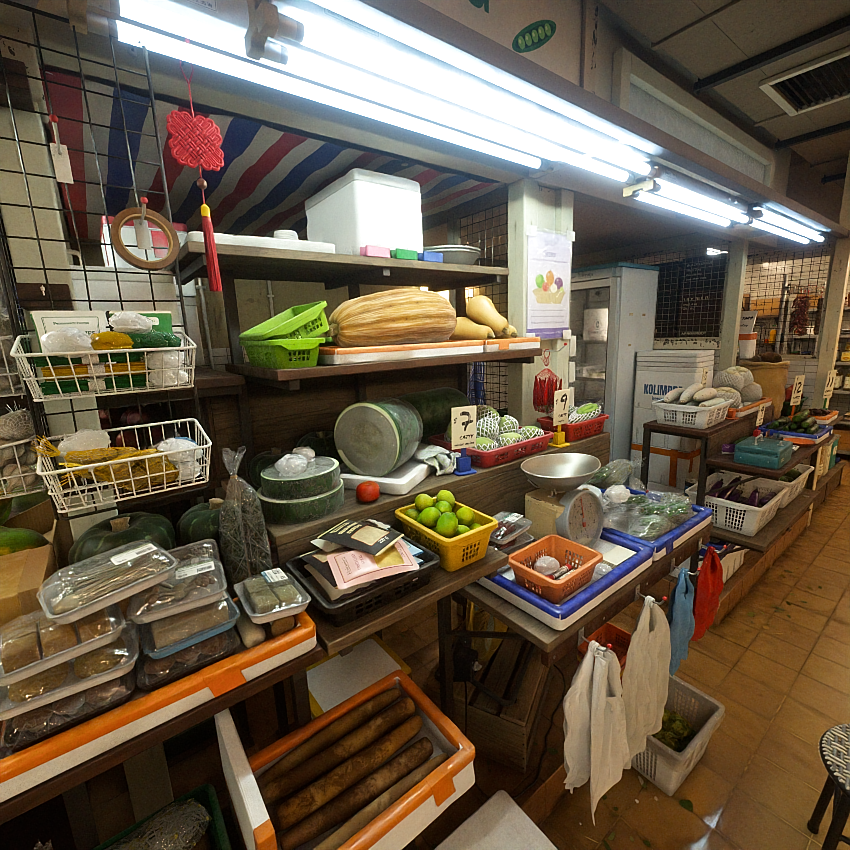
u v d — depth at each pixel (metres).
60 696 0.585
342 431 1.245
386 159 1.335
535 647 1.704
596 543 1.343
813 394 3.180
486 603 1.109
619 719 1.073
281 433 1.460
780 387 2.857
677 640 1.297
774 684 1.907
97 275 1.045
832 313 3.032
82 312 0.734
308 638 0.758
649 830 1.375
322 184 1.498
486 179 1.668
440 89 0.855
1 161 0.745
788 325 5.062
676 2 1.482
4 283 0.702
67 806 0.711
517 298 1.624
